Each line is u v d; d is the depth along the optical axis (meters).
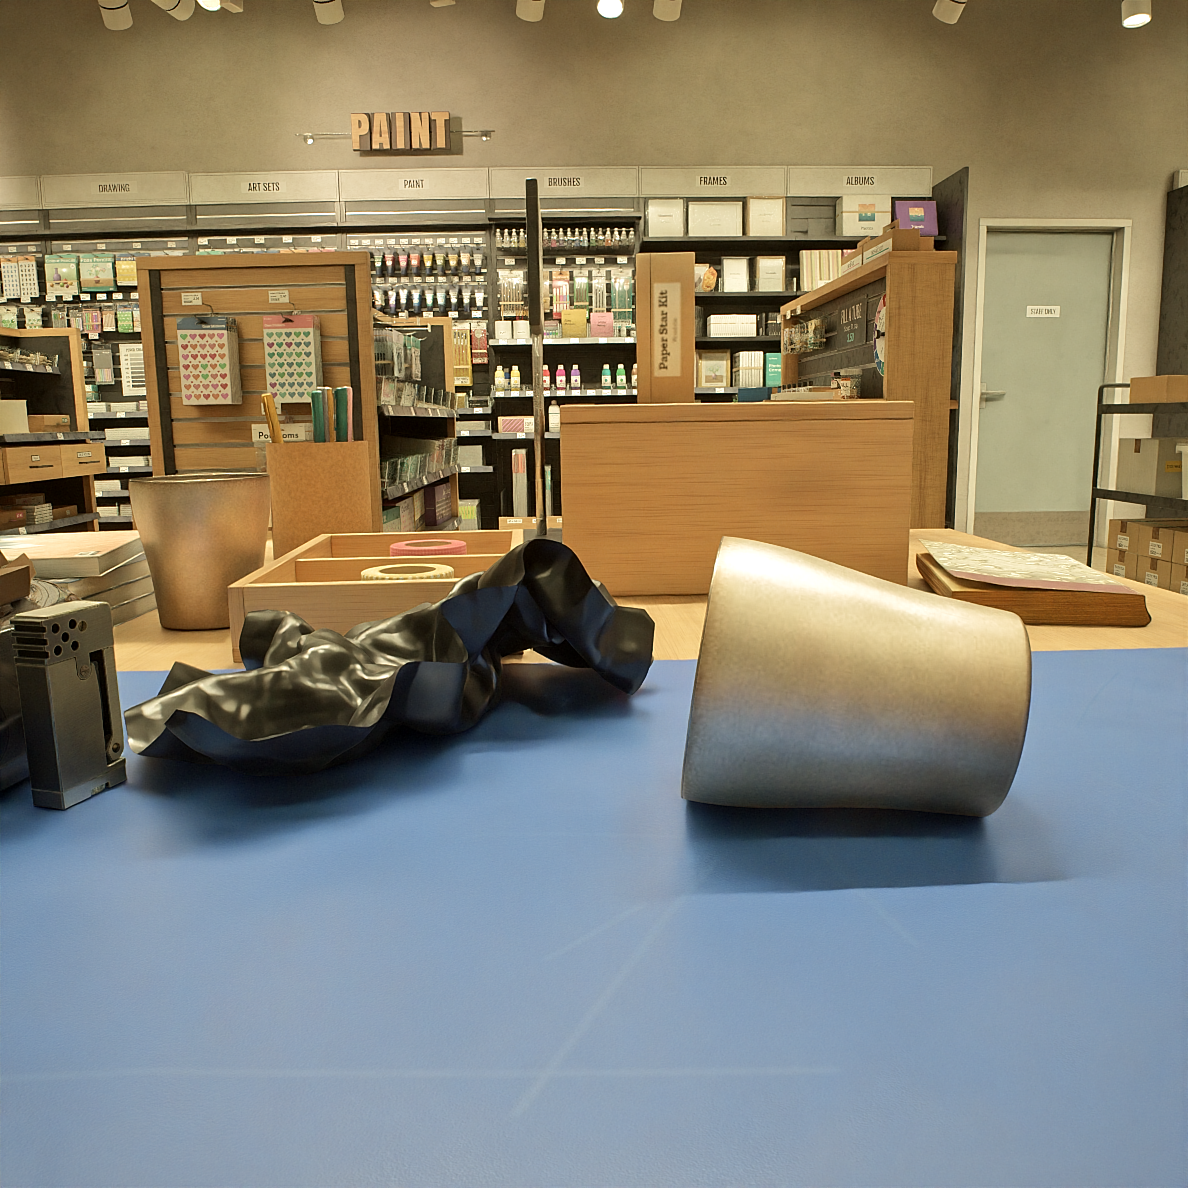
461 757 0.355
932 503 3.082
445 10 5.796
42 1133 0.165
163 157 5.893
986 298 6.304
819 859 0.268
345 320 2.854
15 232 5.781
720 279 6.055
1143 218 6.130
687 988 0.208
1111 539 4.391
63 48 5.762
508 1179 0.155
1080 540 6.604
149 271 2.815
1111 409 4.247
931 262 2.951
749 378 5.790
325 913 0.242
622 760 0.350
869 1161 0.157
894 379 3.010
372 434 2.902
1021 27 5.906
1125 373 6.300
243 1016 0.200
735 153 5.992
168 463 2.913
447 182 5.897
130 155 5.884
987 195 6.079
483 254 5.987
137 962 0.220
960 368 5.692
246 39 5.789
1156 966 0.211
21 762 0.315
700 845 0.279
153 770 0.345
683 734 0.377
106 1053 0.187
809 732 0.267
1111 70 5.965
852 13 5.866
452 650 0.355
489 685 0.389
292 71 5.830
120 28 3.982
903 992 0.205
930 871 0.260
